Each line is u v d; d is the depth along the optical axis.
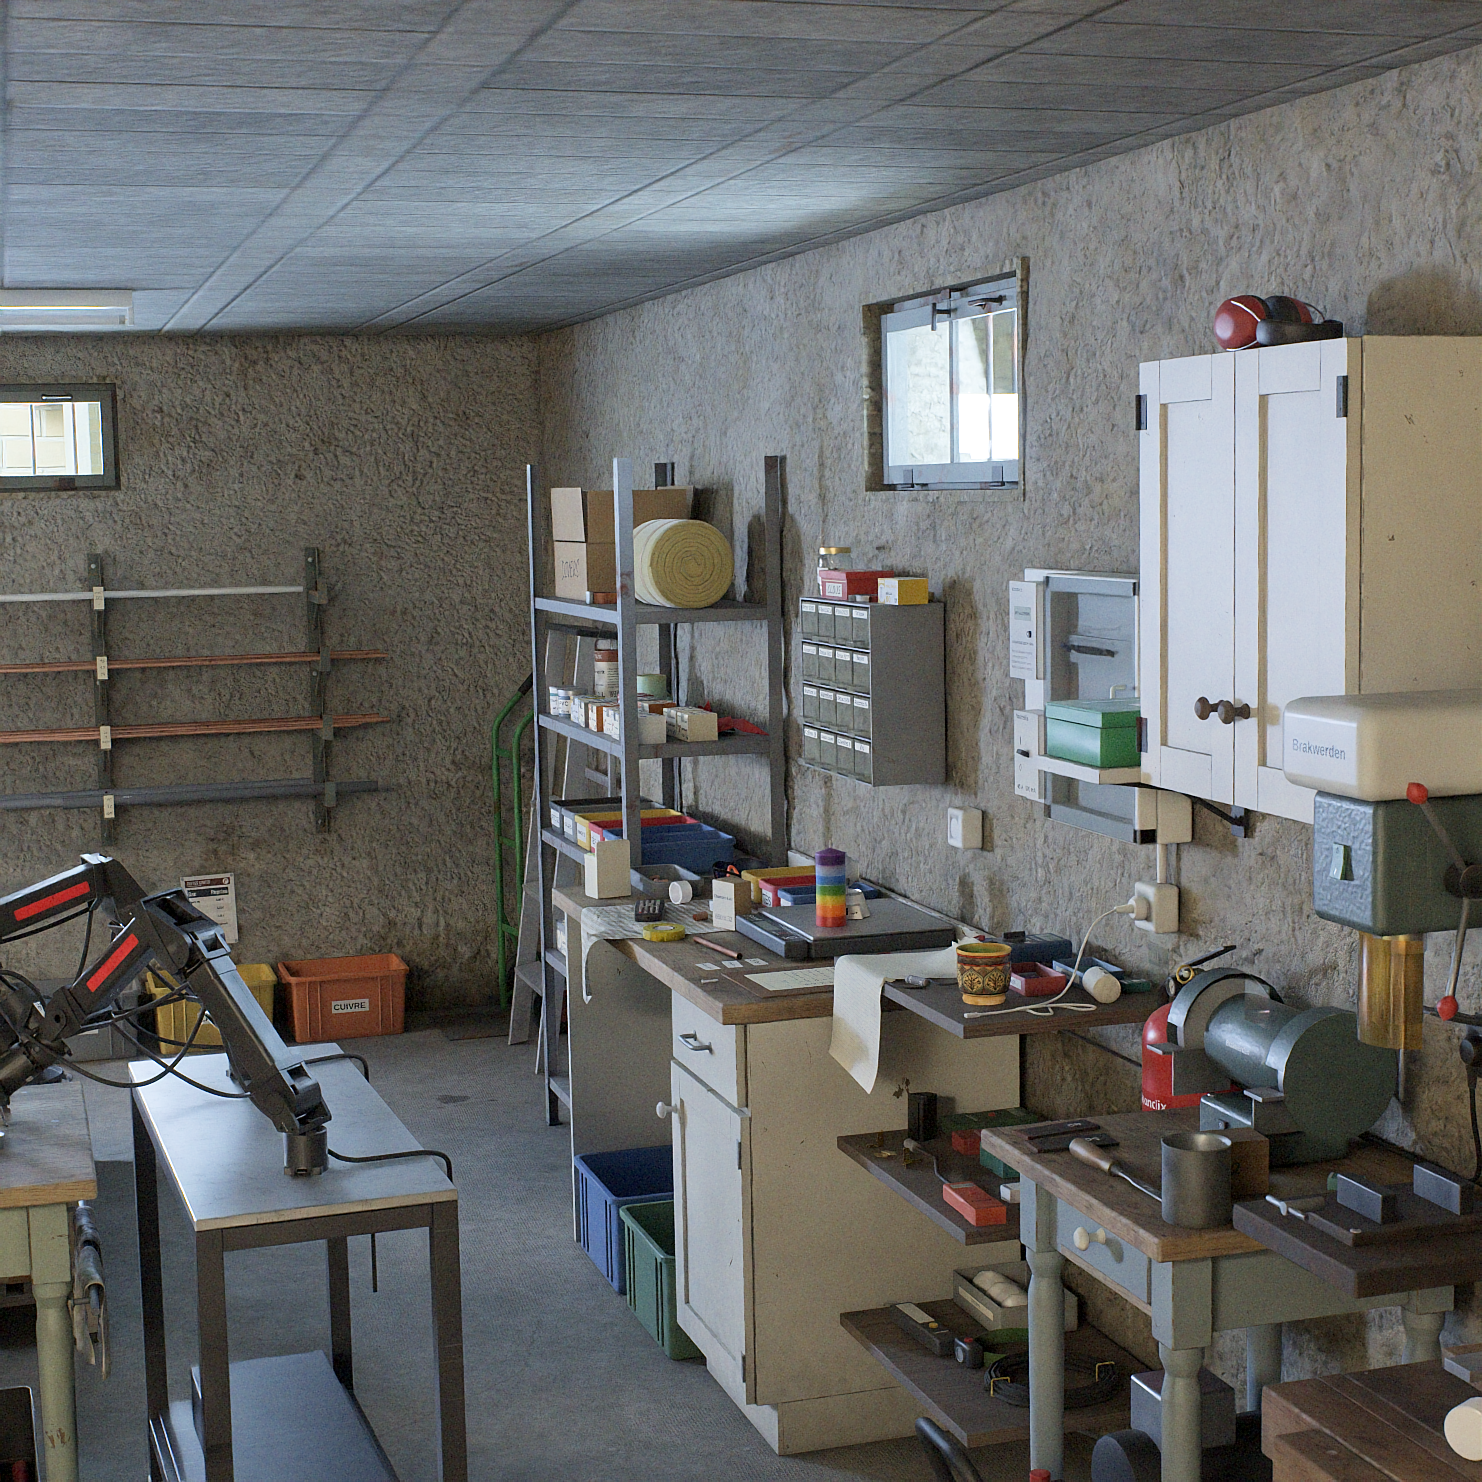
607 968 5.481
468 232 4.791
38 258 5.103
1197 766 3.186
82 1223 3.747
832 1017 4.223
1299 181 3.320
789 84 3.113
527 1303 5.112
